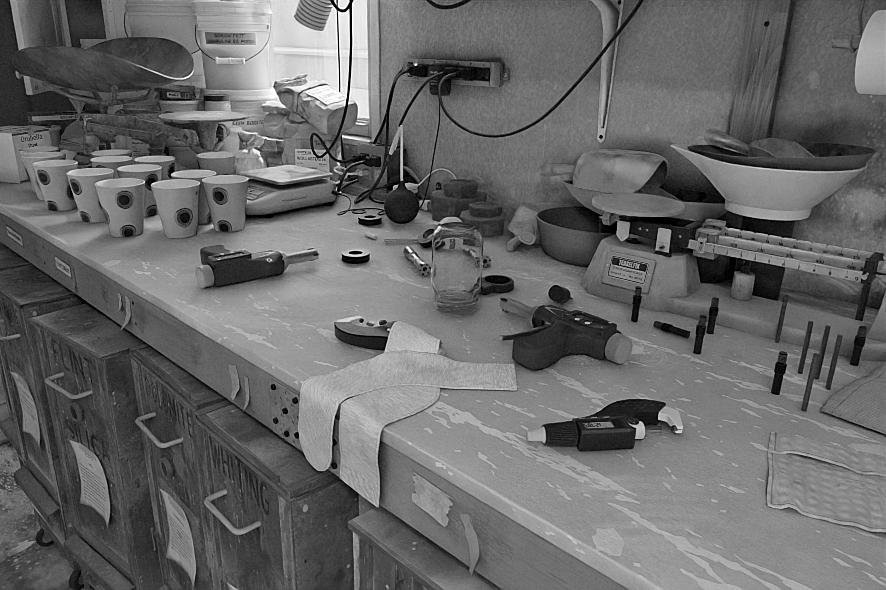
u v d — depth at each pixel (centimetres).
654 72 131.7
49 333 138.2
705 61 124.6
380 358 91.9
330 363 91.7
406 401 82.0
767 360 94.9
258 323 103.9
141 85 185.0
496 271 128.9
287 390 90.7
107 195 141.1
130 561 144.1
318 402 84.0
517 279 124.9
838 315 104.9
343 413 81.3
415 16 171.3
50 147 187.2
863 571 57.2
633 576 56.7
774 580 56.1
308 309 109.5
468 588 75.1
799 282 122.0
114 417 131.7
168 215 143.0
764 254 102.4
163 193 140.8
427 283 122.0
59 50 177.6
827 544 60.3
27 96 390.1
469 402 82.5
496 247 143.6
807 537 61.1
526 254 139.4
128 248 138.5
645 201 116.4
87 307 149.2
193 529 126.5
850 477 69.5
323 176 172.4
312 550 94.5
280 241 145.0
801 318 103.5
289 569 94.5
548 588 64.7
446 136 173.3
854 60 108.5
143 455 138.4
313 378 86.6
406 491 77.2
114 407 131.2
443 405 81.8
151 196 160.3
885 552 59.4
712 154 108.2
